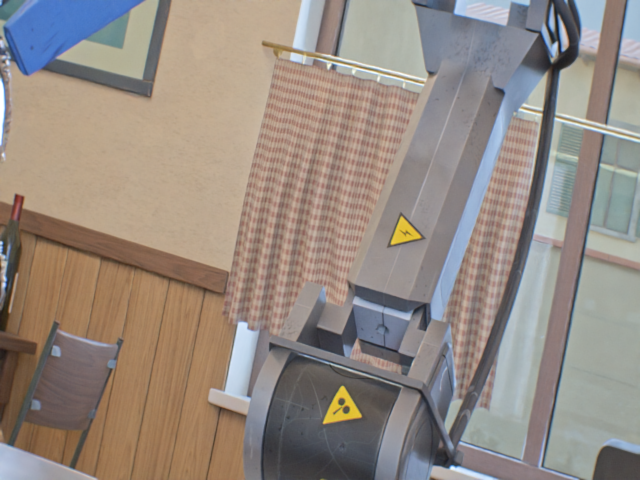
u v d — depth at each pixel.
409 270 0.761
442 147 0.805
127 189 4.027
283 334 0.745
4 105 0.460
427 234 0.772
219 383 3.880
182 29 4.028
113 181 4.044
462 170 0.797
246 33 3.966
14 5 4.198
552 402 3.770
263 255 3.807
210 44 3.996
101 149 4.067
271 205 3.828
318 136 3.812
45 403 3.406
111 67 4.072
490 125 0.818
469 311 3.625
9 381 3.958
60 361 3.401
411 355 0.746
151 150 4.017
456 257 0.791
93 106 4.090
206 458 3.868
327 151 3.789
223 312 3.854
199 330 3.915
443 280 0.775
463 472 3.615
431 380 0.723
